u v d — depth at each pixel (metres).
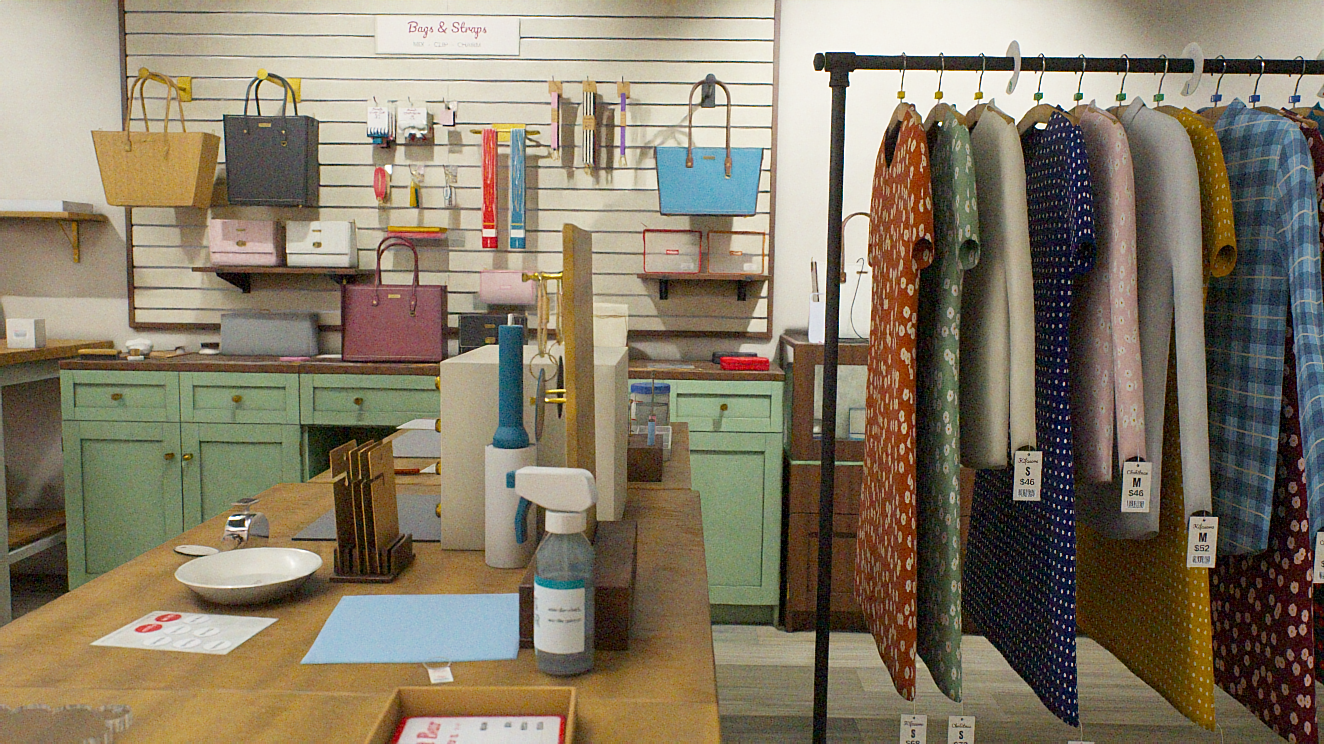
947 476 1.669
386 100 3.579
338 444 3.715
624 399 1.152
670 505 1.214
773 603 3.410
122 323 3.814
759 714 2.749
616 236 3.730
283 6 3.676
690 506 1.211
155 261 3.772
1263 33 3.636
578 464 0.748
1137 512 1.674
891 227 1.783
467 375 0.989
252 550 0.914
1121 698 2.890
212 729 0.607
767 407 3.357
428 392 3.374
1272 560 1.679
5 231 3.791
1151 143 1.640
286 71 3.698
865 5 3.654
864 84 3.680
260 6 3.678
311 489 1.274
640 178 3.709
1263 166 1.619
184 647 0.734
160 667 0.700
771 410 3.349
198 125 3.722
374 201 3.735
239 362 3.397
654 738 0.604
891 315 1.778
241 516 0.956
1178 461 1.679
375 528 0.898
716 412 3.361
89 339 3.823
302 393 3.375
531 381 0.988
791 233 3.735
